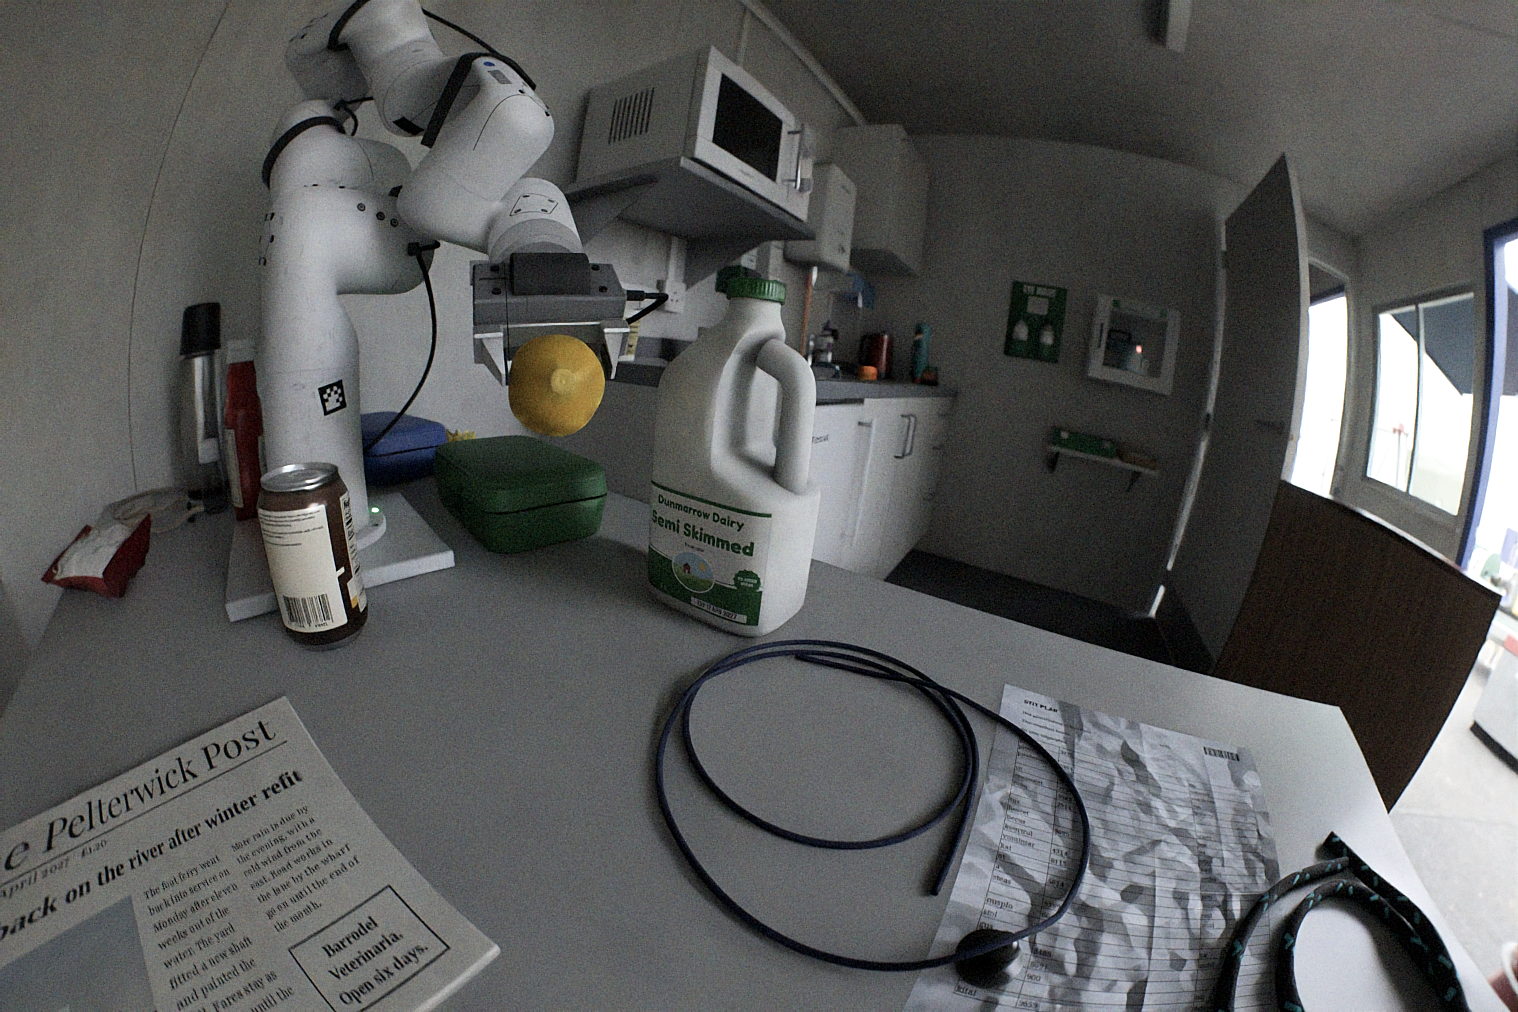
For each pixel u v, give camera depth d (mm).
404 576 344
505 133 267
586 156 912
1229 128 987
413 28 260
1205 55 672
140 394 327
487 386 955
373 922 98
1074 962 110
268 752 146
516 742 217
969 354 2333
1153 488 1947
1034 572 2344
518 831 167
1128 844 165
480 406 953
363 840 131
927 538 2635
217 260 404
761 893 158
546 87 816
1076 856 165
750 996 114
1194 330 1695
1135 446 1968
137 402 324
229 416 324
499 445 518
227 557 299
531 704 246
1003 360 2247
